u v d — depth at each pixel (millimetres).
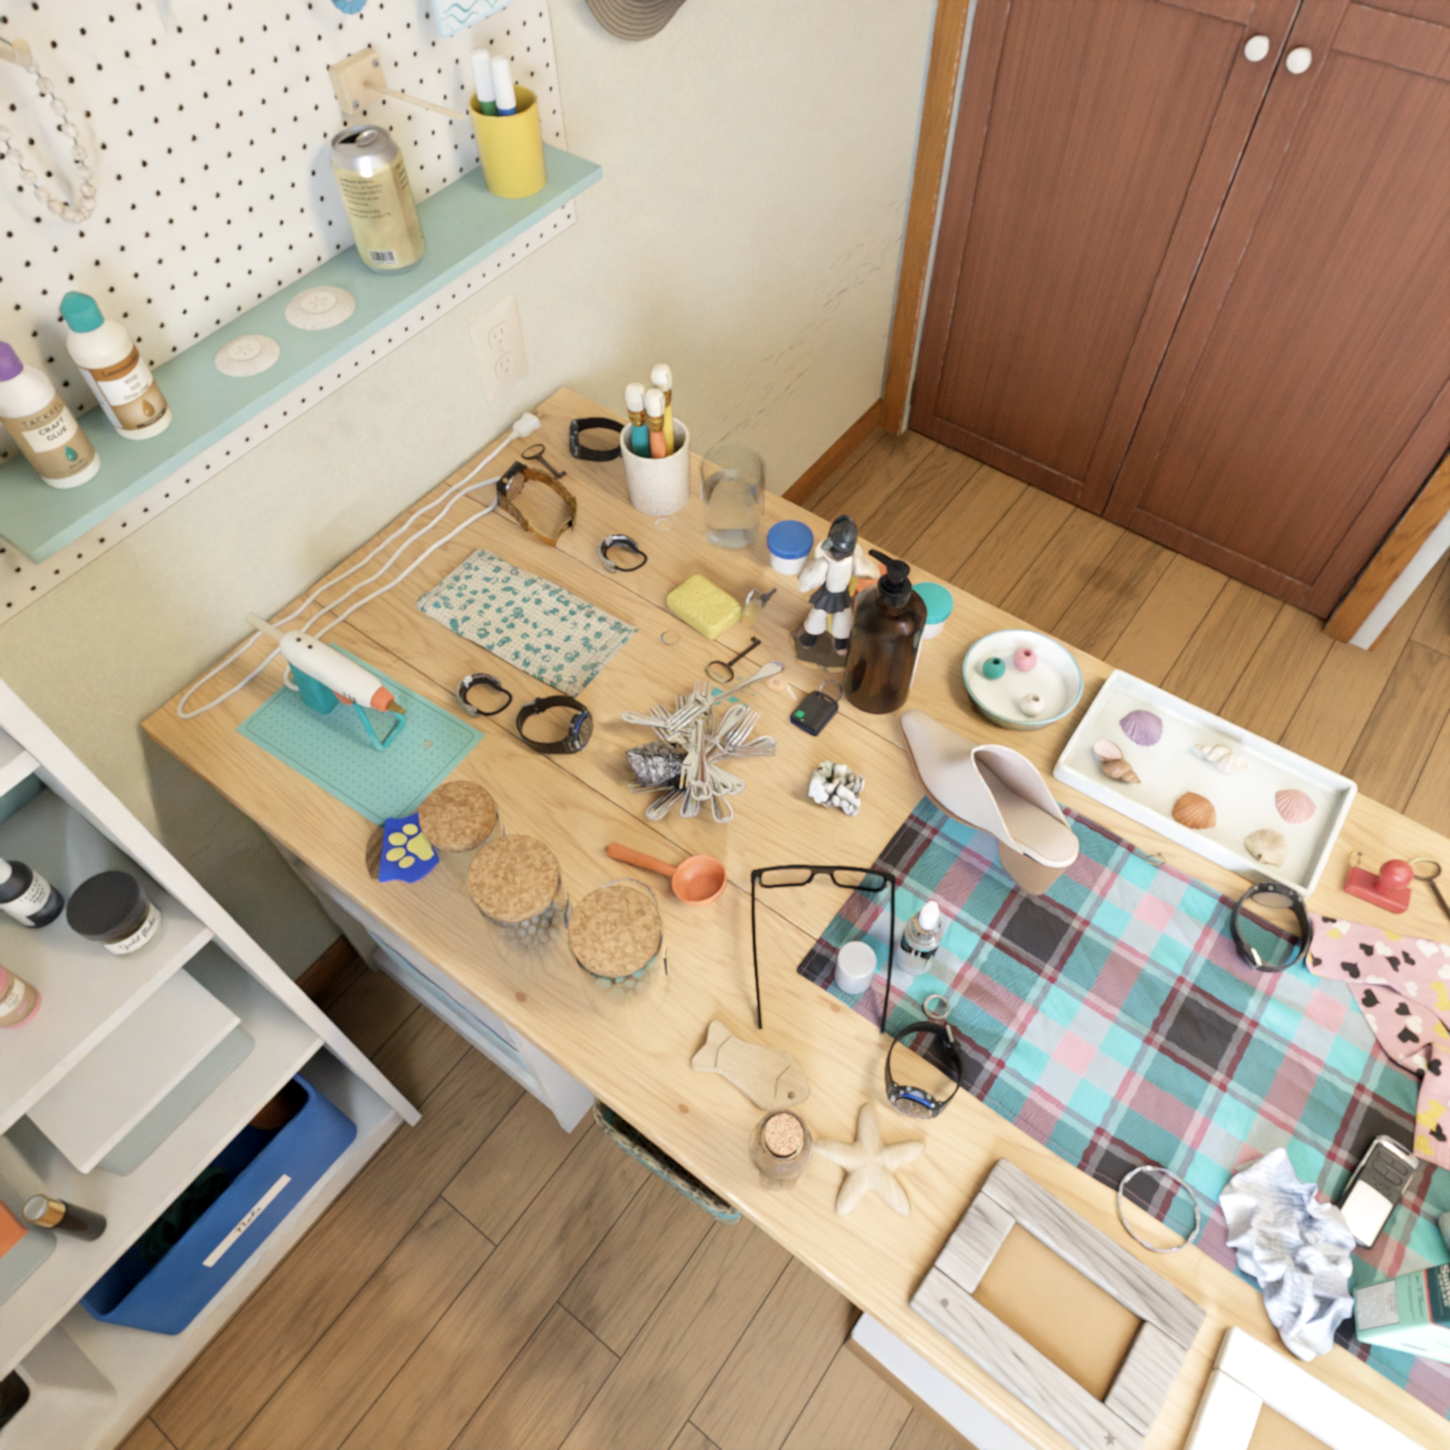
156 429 945
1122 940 1048
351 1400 1490
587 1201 1630
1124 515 2358
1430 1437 822
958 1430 1346
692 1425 1469
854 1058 989
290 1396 1494
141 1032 1232
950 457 2529
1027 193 1999
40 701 1107
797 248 1889
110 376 891
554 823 1130
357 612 1296
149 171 911
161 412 943
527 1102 1713
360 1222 1617
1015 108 1905
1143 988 1021
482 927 1066
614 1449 1455
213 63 910
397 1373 1508
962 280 2212
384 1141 1682
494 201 1153
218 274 1008
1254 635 2220
